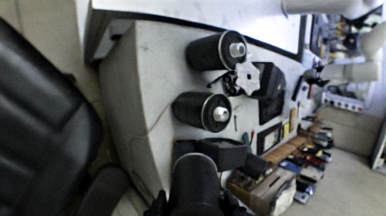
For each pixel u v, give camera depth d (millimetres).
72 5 294
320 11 469
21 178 169
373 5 410
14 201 156
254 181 572
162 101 285
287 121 887
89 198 239
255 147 678
